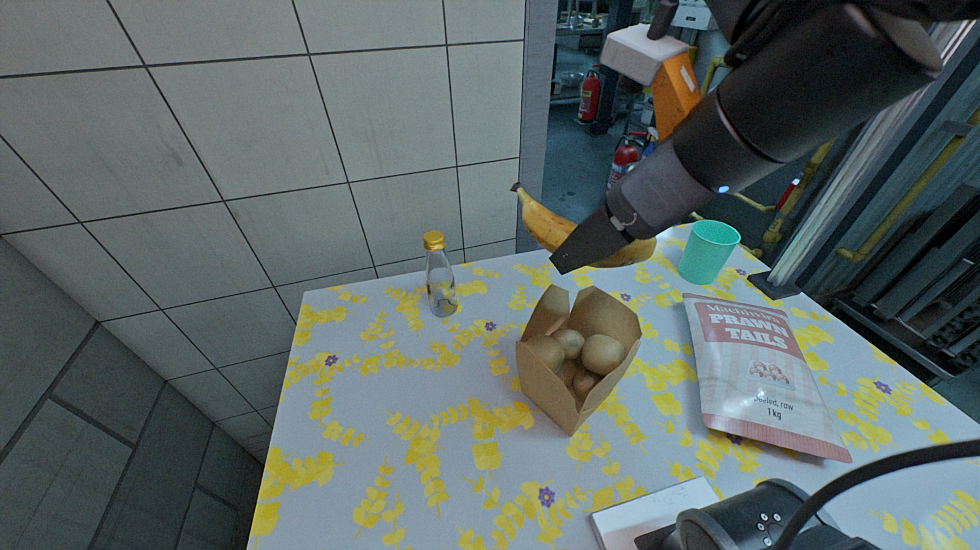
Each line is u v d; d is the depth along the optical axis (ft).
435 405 1.519
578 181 9.011
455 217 2.389
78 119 1.487
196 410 2.736
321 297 2.044
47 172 1.564
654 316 1.892
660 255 2.298
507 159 2.237
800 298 1.978
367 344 1.777
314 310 1.965
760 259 5.143
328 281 2.396
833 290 5.272
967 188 3.810
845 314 5.407
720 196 5.572
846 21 0.405
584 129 12.012
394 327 1.861
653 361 1.673
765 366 1.420
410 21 1.634
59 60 1.361
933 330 4.462
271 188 1.906
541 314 1.428
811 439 1.266
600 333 1.456
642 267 2.208
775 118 0.495
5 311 1.608
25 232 1.679
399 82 1.778
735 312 1.681
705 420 1.347
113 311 2.060
